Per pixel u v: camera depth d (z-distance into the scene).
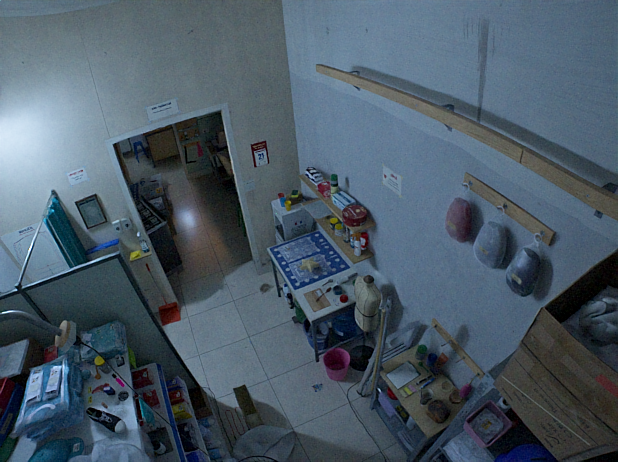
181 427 2.301
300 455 2.564
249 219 3.928
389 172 2.240
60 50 2.166
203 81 2.903
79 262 2.997
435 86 1.567
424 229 2.079
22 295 1.715
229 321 3.881
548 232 1.184
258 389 3.154
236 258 4.759
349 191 2.893
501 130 1.287
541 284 1.298
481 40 1.184
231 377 3.278
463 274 1.840
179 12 2.454
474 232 1.661
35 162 2.509
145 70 2.608
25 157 2.440
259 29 2.843
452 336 2.097
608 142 0.858
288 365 3.364
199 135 6.372
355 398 2.994
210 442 2.518
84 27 2.163
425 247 2.126
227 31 2.735
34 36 2.041
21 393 1.579
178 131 6.089
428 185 1.907
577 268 1.090
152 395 2.216
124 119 2.752
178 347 3.602
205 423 2.671
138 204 4.486
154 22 2.408
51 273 3.107
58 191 2.757
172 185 6.668
